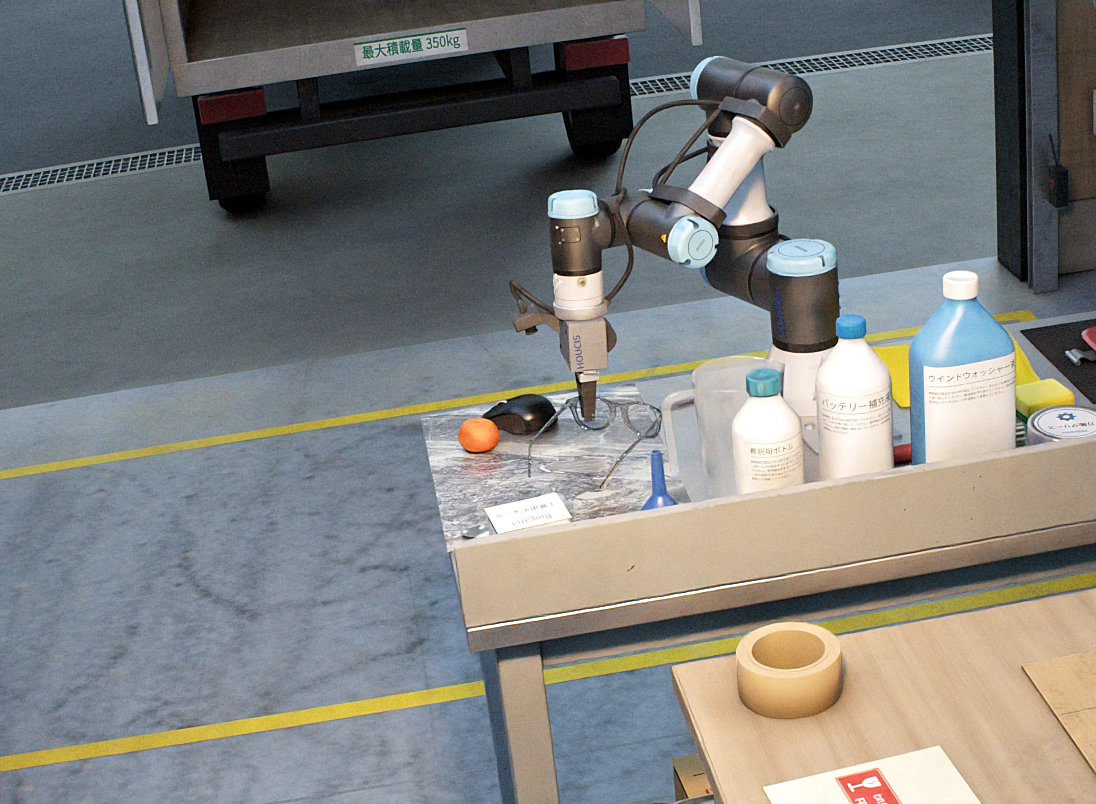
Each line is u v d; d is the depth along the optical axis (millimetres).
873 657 1987
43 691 3632
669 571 2042
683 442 2395
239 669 3640
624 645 2122
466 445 2415
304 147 5693
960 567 2098
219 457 4546
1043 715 1854
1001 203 5091
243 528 4189
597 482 2316
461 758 3293
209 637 3764
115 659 3720
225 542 4136
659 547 2028
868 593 2144
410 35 5611
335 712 3467
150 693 3590
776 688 1887
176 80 5556
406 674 3565
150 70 4904
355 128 5694
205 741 3420
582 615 2047
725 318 5015
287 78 5607
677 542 2028
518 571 2013
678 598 2057
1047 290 4956
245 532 4170
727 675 1987
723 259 2476
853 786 1781
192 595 3930
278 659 3661
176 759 3374
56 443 4726
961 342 2048
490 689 2654
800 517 2039
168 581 3997
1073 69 4815
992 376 2064
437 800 3186
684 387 2549
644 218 2327
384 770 3283
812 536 2051
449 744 3337
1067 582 3609
